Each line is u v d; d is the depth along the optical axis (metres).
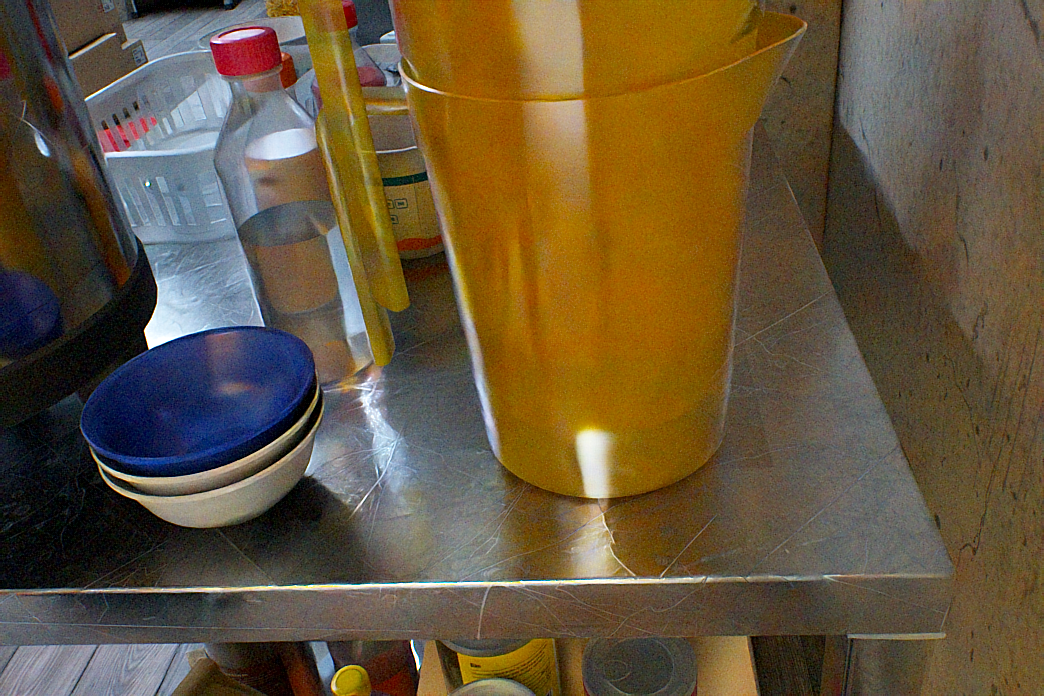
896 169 0.885
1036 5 0.575
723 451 0.468
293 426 0.424
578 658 0.835
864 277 1.024
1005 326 0.646
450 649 0.724
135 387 0.465
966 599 0.752
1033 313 0.601
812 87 1.109
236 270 0.699
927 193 0.798
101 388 0.450
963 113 0.706
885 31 0.899
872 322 1.000
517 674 0.731
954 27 0.716
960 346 0.737
